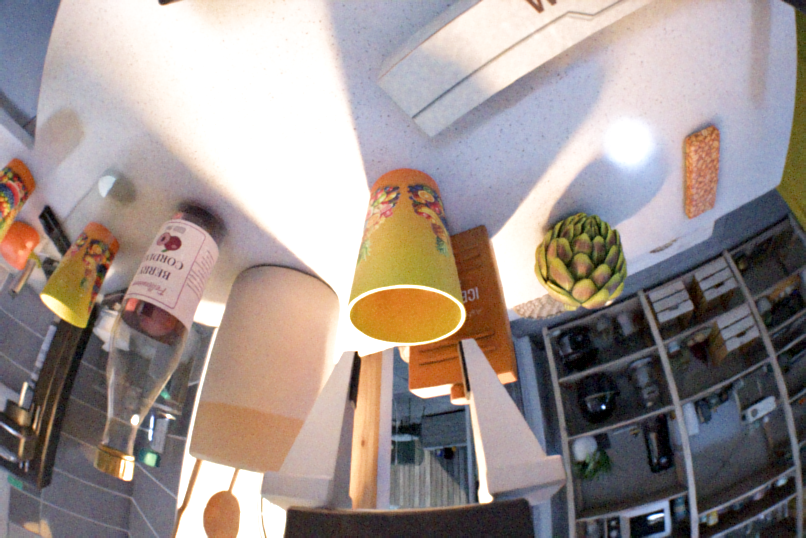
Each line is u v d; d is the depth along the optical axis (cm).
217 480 39.5
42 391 31.9
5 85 14.6
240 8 14.9
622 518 129.0
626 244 32.3
